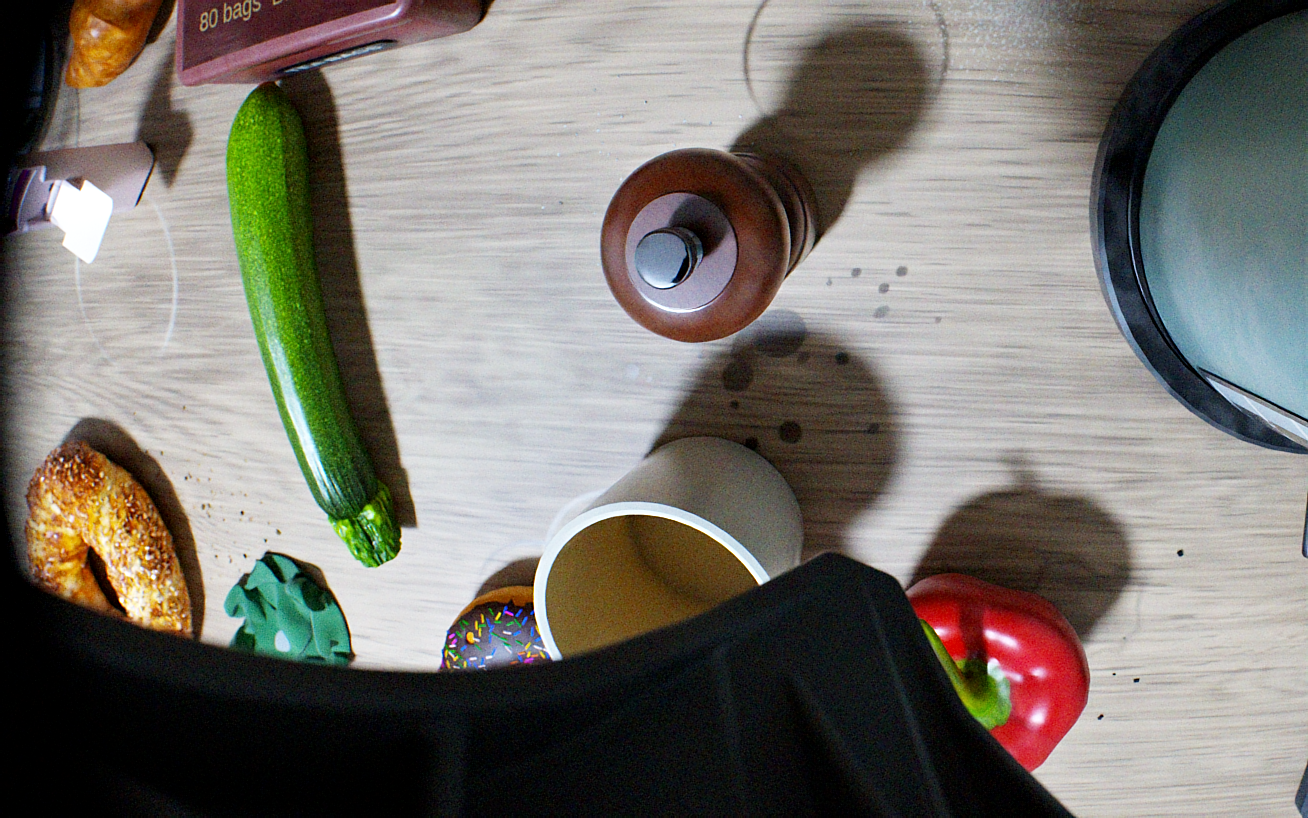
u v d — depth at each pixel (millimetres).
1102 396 370
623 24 311
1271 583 399
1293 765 426
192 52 225
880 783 90
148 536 291
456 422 334
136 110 271
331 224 306
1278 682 412
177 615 304
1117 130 325
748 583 361
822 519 365
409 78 300
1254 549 394
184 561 322
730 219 236
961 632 317
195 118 281
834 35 325
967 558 377
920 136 338
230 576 329
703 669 85
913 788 92
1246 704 413
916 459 365
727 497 295
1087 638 393
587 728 67
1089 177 350
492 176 316
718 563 357
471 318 326
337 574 339
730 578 359
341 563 338
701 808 70
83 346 287
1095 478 377
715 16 316
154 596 291
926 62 332
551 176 320
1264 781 426
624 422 345
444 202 314
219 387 310
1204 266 266
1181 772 417
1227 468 384
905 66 331
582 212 325
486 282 324
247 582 324
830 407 356
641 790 67
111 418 299
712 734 79
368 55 290
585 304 333
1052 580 385
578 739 66
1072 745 405
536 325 331
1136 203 324
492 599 330
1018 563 381
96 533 270
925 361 357
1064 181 349
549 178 320
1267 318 231
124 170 257
